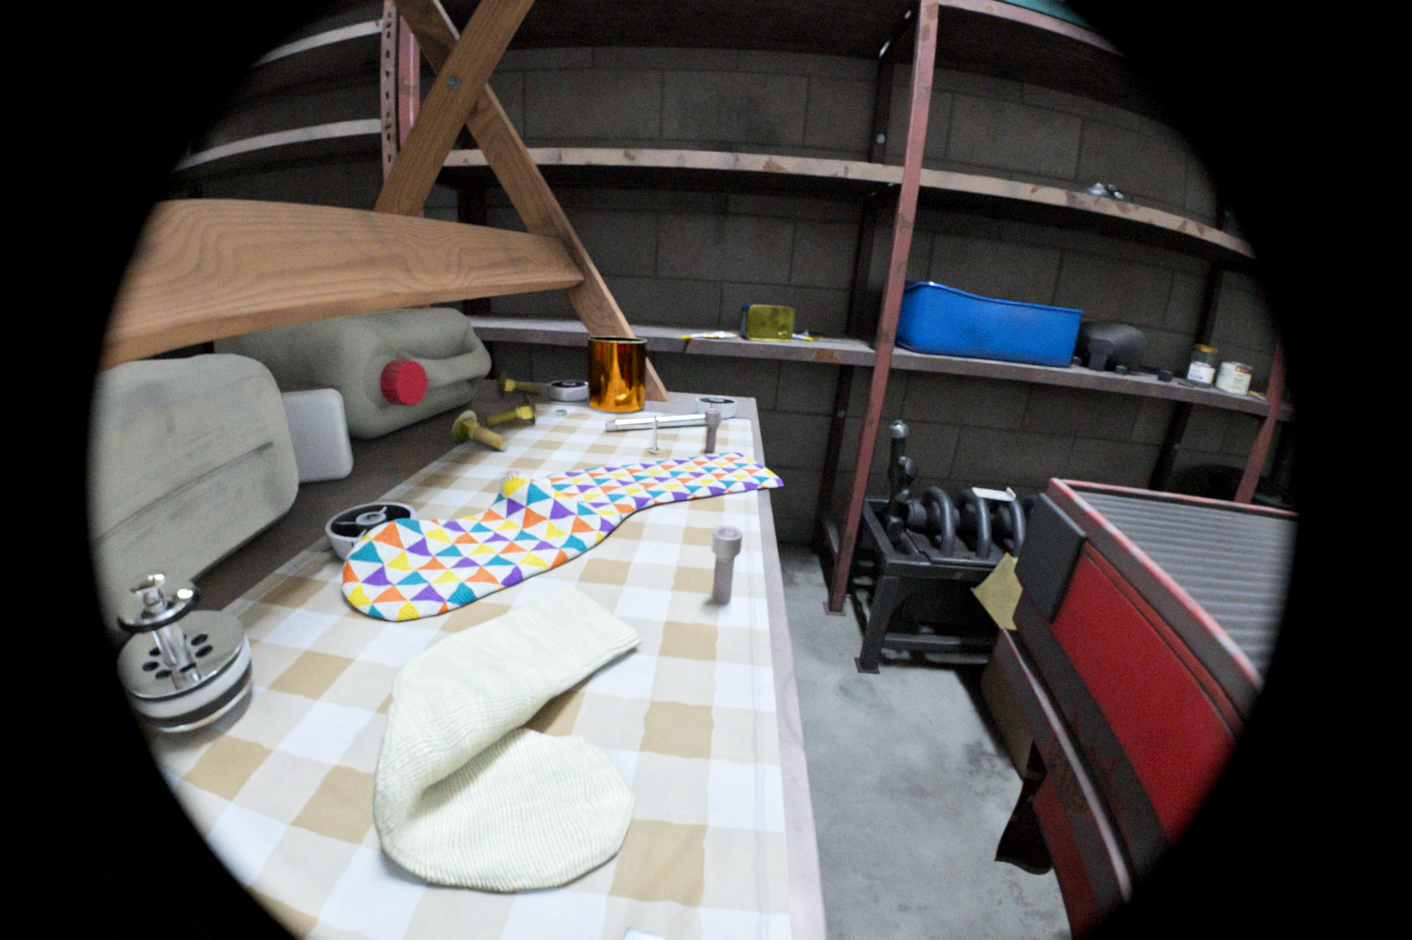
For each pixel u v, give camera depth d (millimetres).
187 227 187
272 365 528
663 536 392
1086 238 1475
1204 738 150
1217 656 154
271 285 224
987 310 1236
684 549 375
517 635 266
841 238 1548
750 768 210
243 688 206
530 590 318
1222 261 1376
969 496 1276
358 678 239
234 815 162
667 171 1287
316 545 347
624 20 1233
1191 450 1687
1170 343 1559
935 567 1196
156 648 198
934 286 1222
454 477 474
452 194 1579
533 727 223
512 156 674
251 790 174
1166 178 1370
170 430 260
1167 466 1664
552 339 1317
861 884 818
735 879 167
